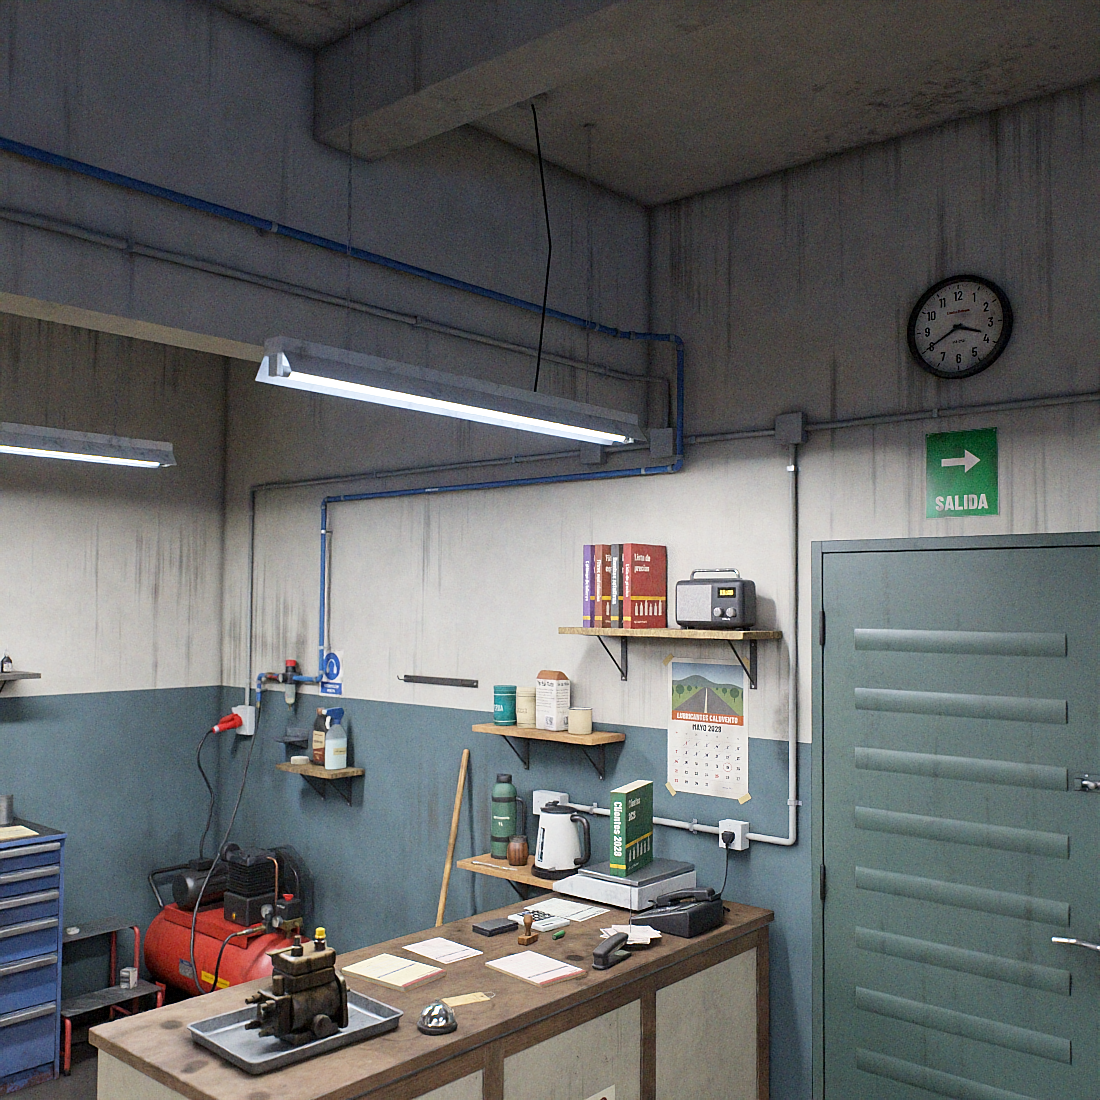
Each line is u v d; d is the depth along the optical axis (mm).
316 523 4885
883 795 3112
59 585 4763
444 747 4294
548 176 3342
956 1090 2944
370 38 2545
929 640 3036
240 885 4586
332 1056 2201
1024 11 2482
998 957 2887
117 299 2296
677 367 3564
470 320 3077
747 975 3193
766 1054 3250
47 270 2187
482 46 2298
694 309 3594
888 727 3109
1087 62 2712
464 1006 2479
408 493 4408
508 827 3906
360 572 4671
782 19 2524
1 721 4568
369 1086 2117
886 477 3138
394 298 2868
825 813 3227
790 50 2664
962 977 2948
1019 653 2879
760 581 3395
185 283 2415
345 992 2325
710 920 3083
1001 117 2960
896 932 3072
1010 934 2870
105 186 2281
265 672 5100
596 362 3498
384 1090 2163
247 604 5178
